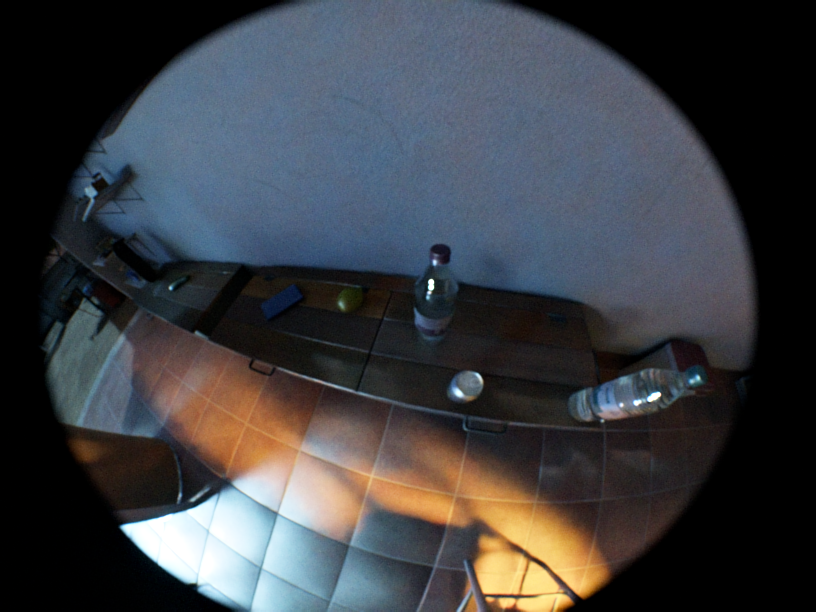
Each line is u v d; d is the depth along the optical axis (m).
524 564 0.398
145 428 0.785
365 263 0.716
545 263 0.510
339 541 0.534
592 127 0.199
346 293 0.583
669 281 0.371
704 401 0.547
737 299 0.249
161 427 0.803
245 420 0.855
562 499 0.538
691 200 0.188
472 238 0.515
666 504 0.340
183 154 0.374
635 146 0.184
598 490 0.515
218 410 0.885
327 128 0.326
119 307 1.651
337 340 0.581
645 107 0.120
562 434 0.703
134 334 1.300
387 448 0.768
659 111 0.110
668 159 0.164
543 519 0.505
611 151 0.217
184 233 0.764
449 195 0.423
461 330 0.565
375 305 0.642
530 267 0.540
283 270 0.795
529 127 0.247
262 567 0.420
